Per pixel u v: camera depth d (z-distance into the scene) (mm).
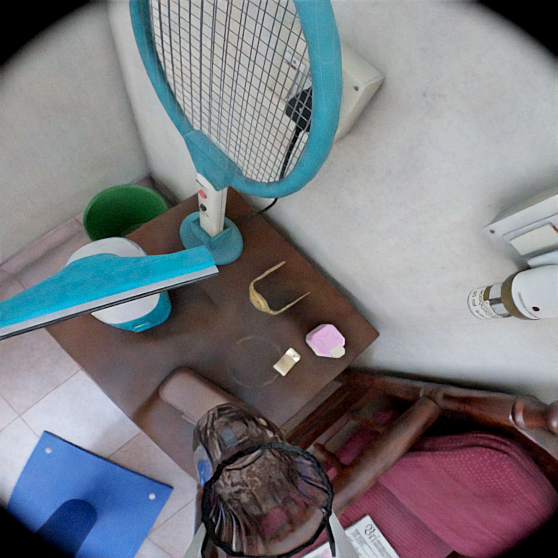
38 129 653
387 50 254
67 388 1000
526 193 260
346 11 248
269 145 493
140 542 920
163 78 290
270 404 555
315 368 586
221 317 572
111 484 950
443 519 591
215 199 403
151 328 543
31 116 609
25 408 956
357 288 630
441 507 571
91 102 694
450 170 302
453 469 489
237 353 563
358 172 398
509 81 205
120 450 992
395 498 695
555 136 209
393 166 351
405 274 482
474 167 281
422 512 622
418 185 345
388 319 630
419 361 664
